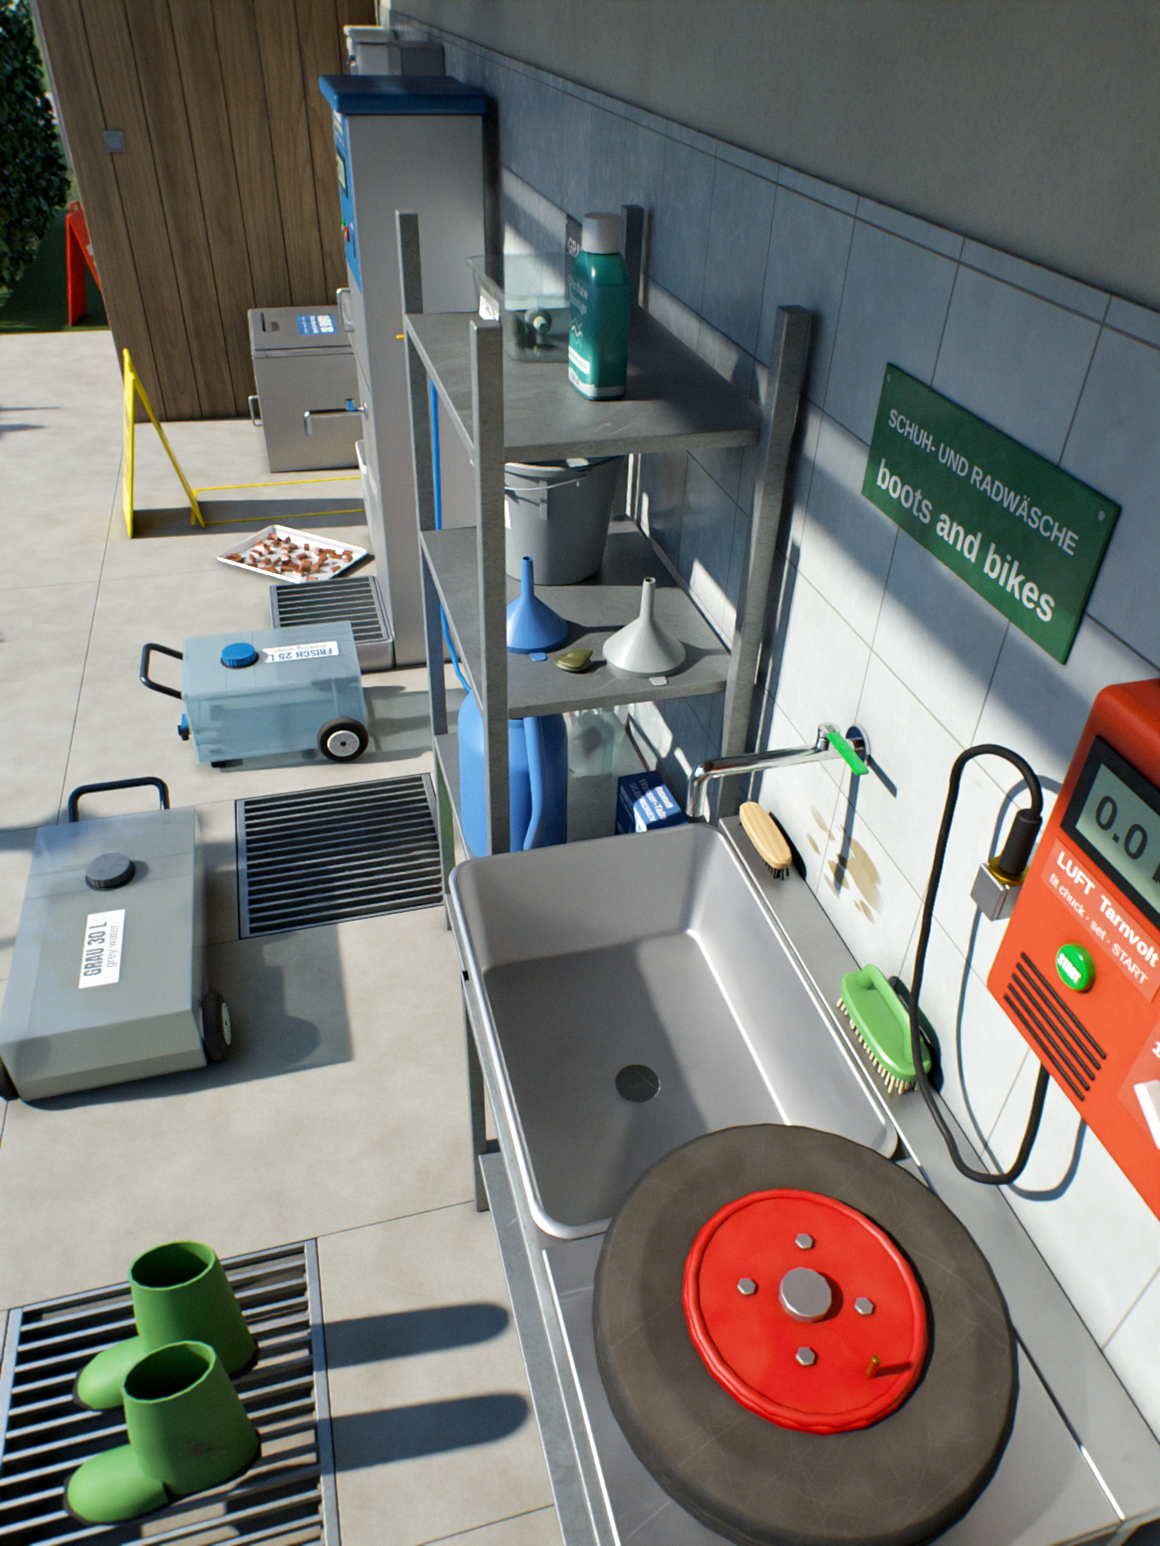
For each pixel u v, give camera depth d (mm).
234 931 2445
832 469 1215
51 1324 1745
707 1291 918
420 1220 1902
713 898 1543
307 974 2348
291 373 4342
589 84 1881
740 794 1632
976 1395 859
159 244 4581
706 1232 957
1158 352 745
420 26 3386
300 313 4692
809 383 1240
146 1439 1429
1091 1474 880
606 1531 1009
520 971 1543
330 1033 2223
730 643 1586
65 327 6178
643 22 1599
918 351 1022
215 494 4371
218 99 4333
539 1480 1583
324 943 2423
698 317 1531
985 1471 822
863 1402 851
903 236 1019
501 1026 1463
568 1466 1440
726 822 1531
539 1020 1473
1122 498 796
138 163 4390
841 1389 858
